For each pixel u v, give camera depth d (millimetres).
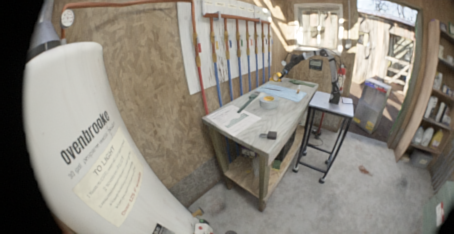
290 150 1239
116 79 427
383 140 1449
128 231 139
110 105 227
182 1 534
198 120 915
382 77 3282
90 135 133
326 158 1425
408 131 916
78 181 71
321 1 1283
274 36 1501
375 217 572
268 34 1270
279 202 1020
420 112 709
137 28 446
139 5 406
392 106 2330
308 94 1069
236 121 763
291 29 1708
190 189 955
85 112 127
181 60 708
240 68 1050
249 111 863
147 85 576
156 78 610
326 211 840
